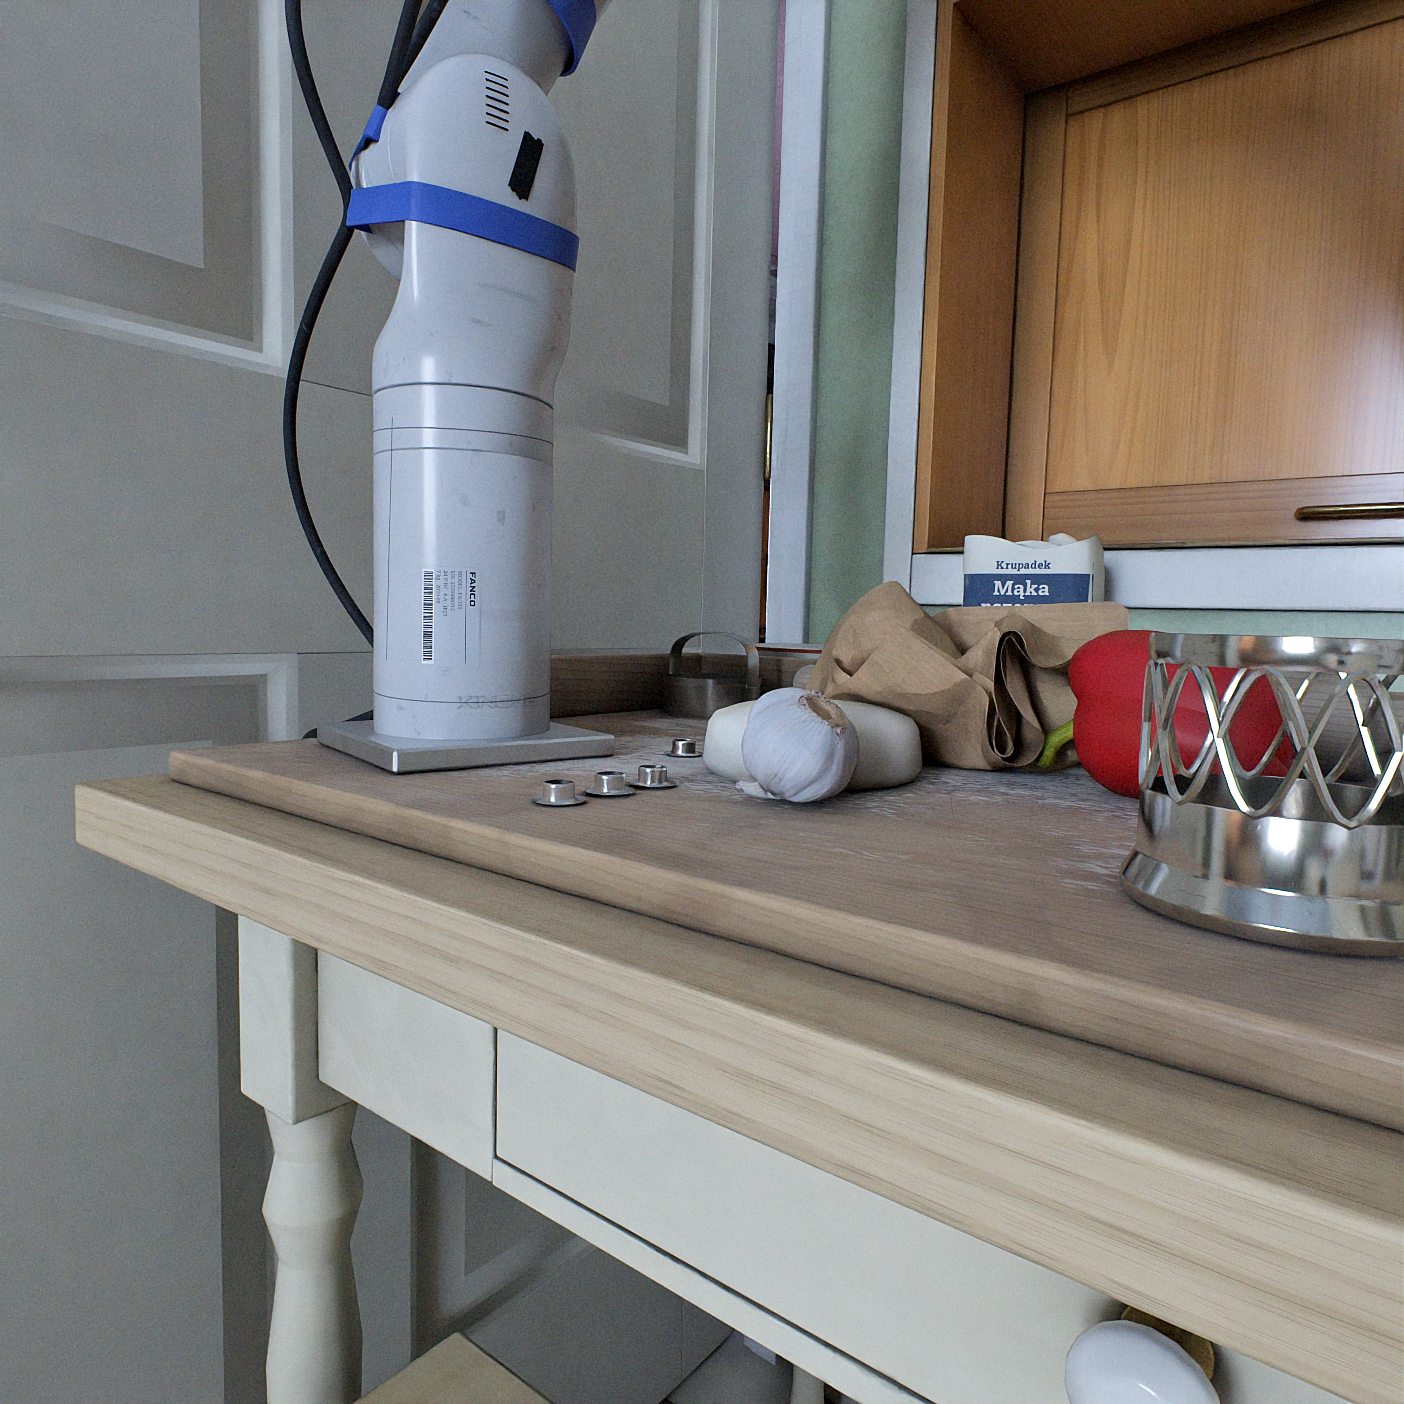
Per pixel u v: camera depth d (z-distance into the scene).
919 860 0.305
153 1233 0.595
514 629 0.478
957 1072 0.195
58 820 0.537
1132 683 0.389
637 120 0.856
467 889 0.314
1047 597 0.752
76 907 0.547
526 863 0.321
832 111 0.976
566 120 0.791
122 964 0.569
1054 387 1.047
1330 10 0.873
